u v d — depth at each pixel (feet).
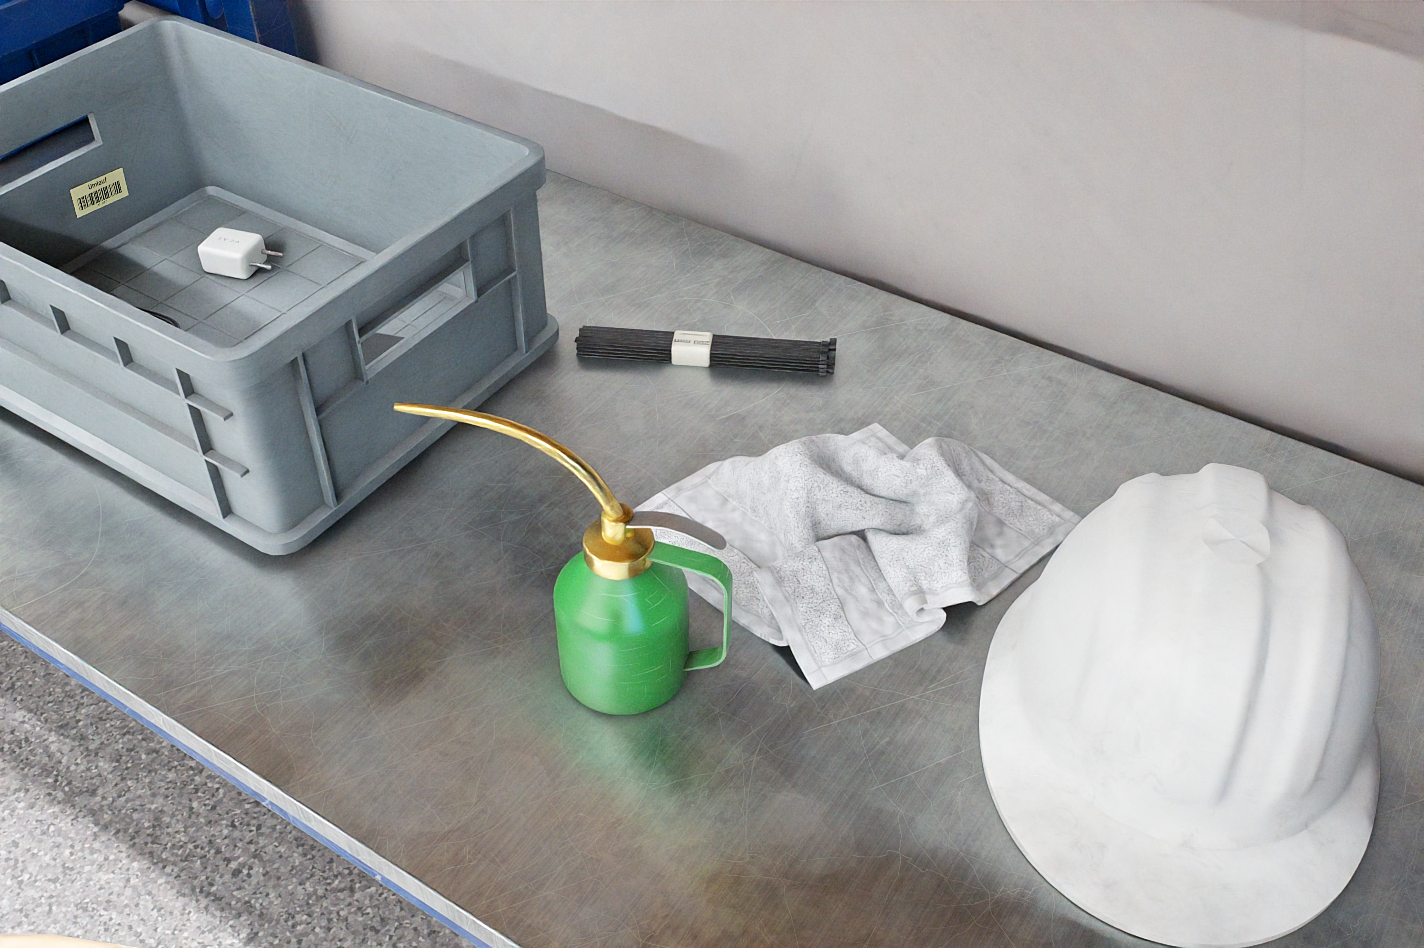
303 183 3.759
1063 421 3.349
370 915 3.092
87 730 3.462
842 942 2.338
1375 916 2.380
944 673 2.770
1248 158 3.083
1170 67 3.065
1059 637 2.474
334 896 3.126
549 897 2.397
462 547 3.022
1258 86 2.981
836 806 2.538
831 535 2.960
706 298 3.717
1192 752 2.280
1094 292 3.500
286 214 3.888
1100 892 2.375
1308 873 2.386
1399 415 3.229
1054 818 2.459
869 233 3.793
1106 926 2.363
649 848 2.470
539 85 4.172
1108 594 2.393
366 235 3.733
